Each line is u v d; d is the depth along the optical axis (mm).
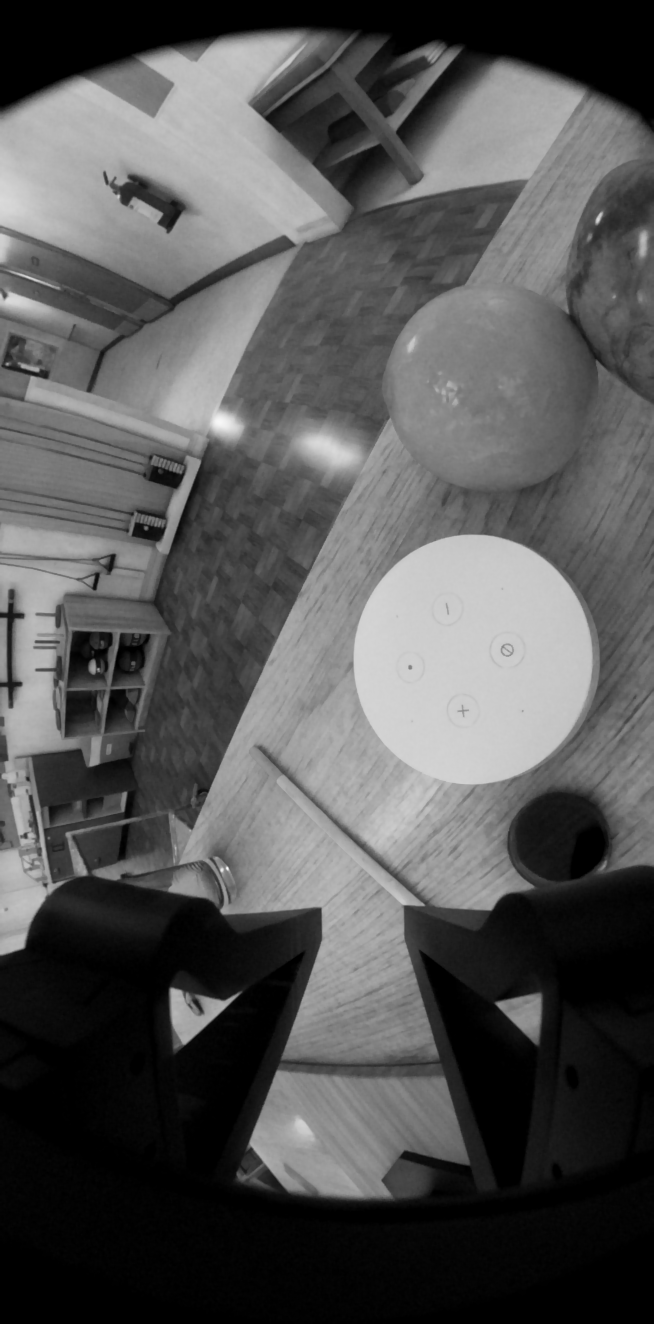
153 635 2099
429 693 129
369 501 193
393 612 138
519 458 96
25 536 1497
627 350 59
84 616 1769
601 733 119
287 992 59
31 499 1381
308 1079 228
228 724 1660
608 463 108
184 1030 503
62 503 1501
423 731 131
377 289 963
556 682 98
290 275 1304
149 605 2233
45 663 2020
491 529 147
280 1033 51
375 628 144
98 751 2409
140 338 3304
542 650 101
